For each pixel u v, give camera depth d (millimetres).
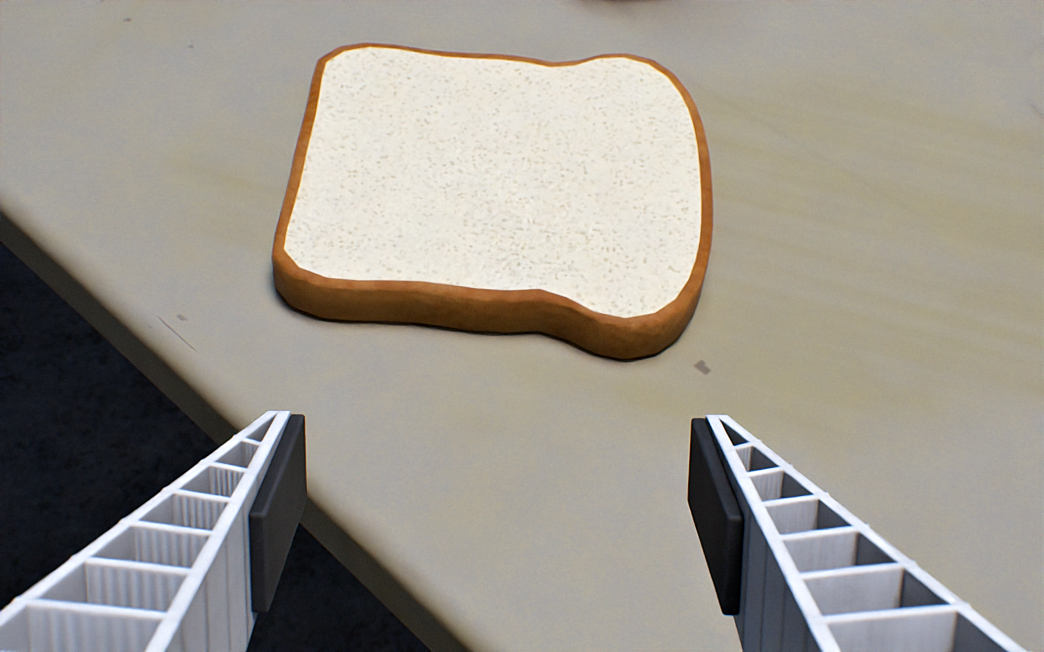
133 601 138
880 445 335
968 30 451
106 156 384
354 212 357
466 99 391
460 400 335
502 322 346
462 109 387
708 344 353
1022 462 334
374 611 1127
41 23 421
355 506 313
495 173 370
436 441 326
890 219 389
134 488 1192
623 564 307
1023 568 314
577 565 306
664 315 340
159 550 147
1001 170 406
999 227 389
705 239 359
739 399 341
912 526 319
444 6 442
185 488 160
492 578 302
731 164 400
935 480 329
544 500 317
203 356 339
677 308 341
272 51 421
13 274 1348
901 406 343
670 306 342
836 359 352
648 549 310
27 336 1297
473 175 369
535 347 348
